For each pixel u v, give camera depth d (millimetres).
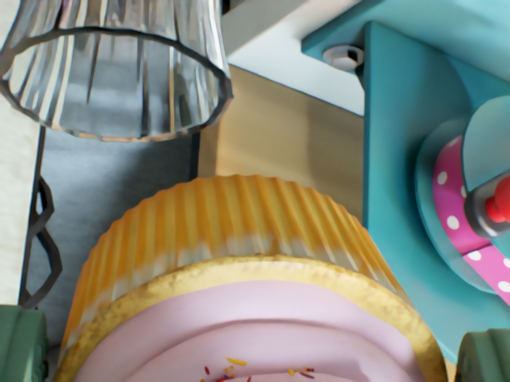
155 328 186
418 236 561
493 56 610
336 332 187
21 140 536
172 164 808
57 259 637
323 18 602
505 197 482
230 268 187
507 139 554
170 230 203
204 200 207
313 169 653
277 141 644
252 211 203
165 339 186
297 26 609
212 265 186
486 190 499
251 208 204
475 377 192
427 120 588
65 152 799
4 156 529
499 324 574
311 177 650
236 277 187
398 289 200
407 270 551
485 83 620
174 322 186
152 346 186
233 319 186
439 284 560
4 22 549
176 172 818
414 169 573
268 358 183
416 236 560
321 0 589
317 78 653
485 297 574
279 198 209
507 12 576
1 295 509
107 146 789
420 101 589
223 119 628
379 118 570
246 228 197
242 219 200
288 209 204
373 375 189
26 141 538
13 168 530
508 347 194
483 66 619
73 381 193
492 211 493
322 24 607
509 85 630
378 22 588
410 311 195
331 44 607
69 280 1002
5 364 183
